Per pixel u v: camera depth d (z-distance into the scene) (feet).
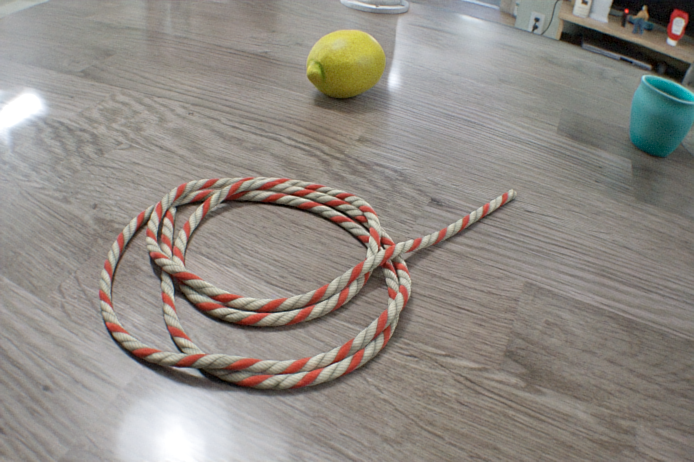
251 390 0.934
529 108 2.098
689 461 0.872
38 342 0.940
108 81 1.903
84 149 1.504
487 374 1.019
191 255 1.195
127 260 1.156
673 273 1.340
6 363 0.887
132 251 1.181
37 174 1.379
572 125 2.027
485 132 1.860
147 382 0.914
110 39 2.284
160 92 1.853
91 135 1.572
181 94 1.852
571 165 1.752
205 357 0.917
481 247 1.336
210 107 1.787
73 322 0.994
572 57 2.811
